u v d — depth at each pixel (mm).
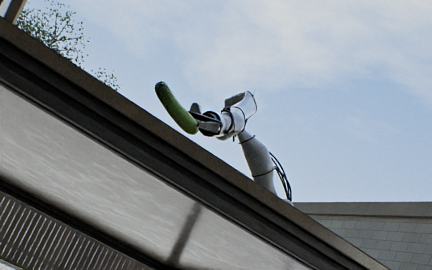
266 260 1430
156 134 842
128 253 2772
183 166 876
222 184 907
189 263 2287
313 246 994
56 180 1754
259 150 2135
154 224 1706
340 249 1008
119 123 825
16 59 757
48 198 2351
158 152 861
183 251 2008
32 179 1995
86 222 2595
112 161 1146
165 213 1441
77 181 1588
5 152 1679
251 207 933
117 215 1889
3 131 1372
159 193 1238
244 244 1358
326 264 1009
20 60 760
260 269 1611
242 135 2137
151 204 1409
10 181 2389
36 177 1897
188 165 878
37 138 1267
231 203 928
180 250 2019
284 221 964
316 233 983
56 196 2156
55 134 1146
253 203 934
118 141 827
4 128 1330
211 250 1687
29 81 767
